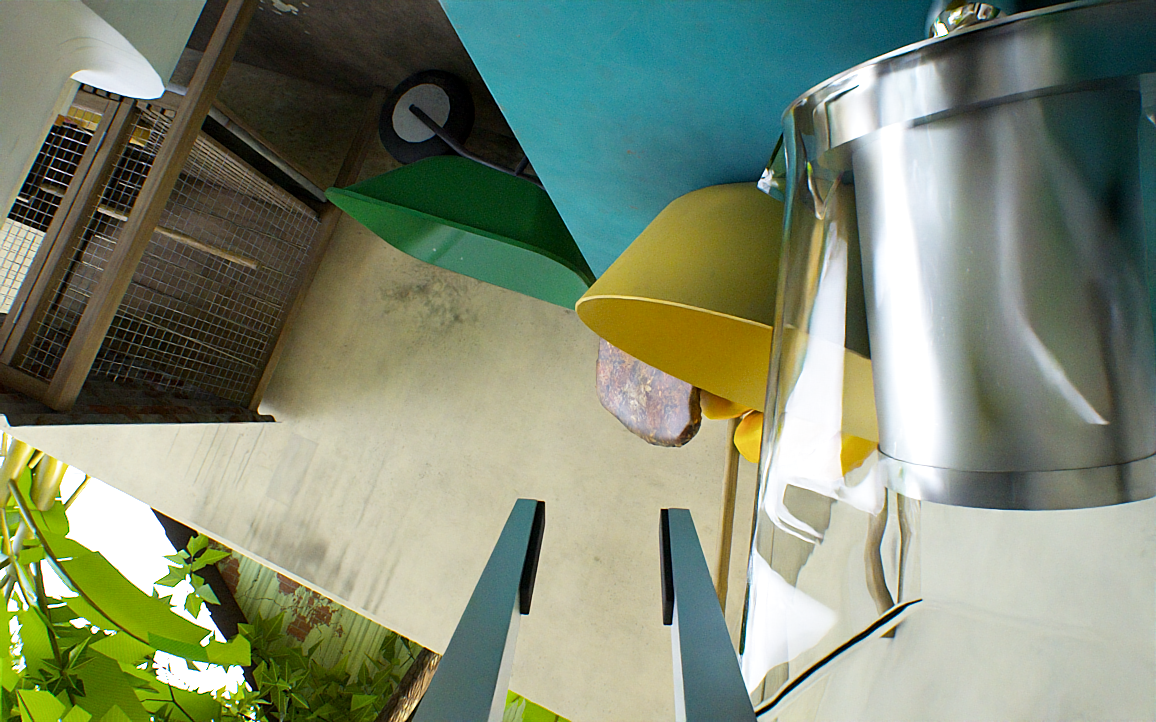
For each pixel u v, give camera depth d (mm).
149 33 185
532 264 2430
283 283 2672
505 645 136
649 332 391
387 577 2481
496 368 2543
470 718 120
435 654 5206
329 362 2691
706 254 255
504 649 135
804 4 187
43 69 185
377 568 2495
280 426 2683
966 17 150
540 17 239
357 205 2247
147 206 1931
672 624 153
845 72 138
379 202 1994
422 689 5164
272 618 6268
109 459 2816
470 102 2323
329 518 2569
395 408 2597
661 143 295
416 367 2610
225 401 2639
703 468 2324
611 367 532
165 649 3638
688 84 244
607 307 358
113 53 193
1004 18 119
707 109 255
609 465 2391
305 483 2616
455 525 2465
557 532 2385
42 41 180
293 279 2614
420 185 2031
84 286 2869
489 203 1958
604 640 2287
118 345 2759
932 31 156
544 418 2470
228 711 6374
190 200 2838
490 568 156
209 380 2642
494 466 2476
